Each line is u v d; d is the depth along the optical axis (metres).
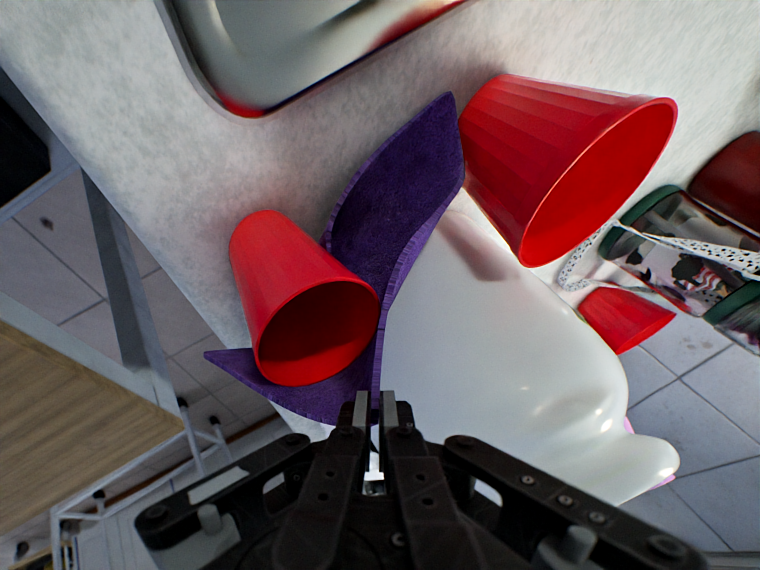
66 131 0.134
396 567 0.064
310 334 0.216
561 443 0.176
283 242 0.164
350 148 0.181
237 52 0.132
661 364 0.560
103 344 1.183
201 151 0.156
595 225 0.189
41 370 0.230
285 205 0.192
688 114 0.260
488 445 0.097
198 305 0.227
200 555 0.080
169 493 1.988
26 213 0.800
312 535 0.063
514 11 0.159
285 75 0.142
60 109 0.127
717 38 0.215
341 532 0.067
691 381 0.528
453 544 0.058
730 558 0.600
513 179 0.164
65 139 0.137
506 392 0.178
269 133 0.161
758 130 0.312
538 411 0.174
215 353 0.212
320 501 0.075
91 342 1.158
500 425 0.180
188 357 1.399
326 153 0.178
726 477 0.551
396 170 0.198
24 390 0.238
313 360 0.210
